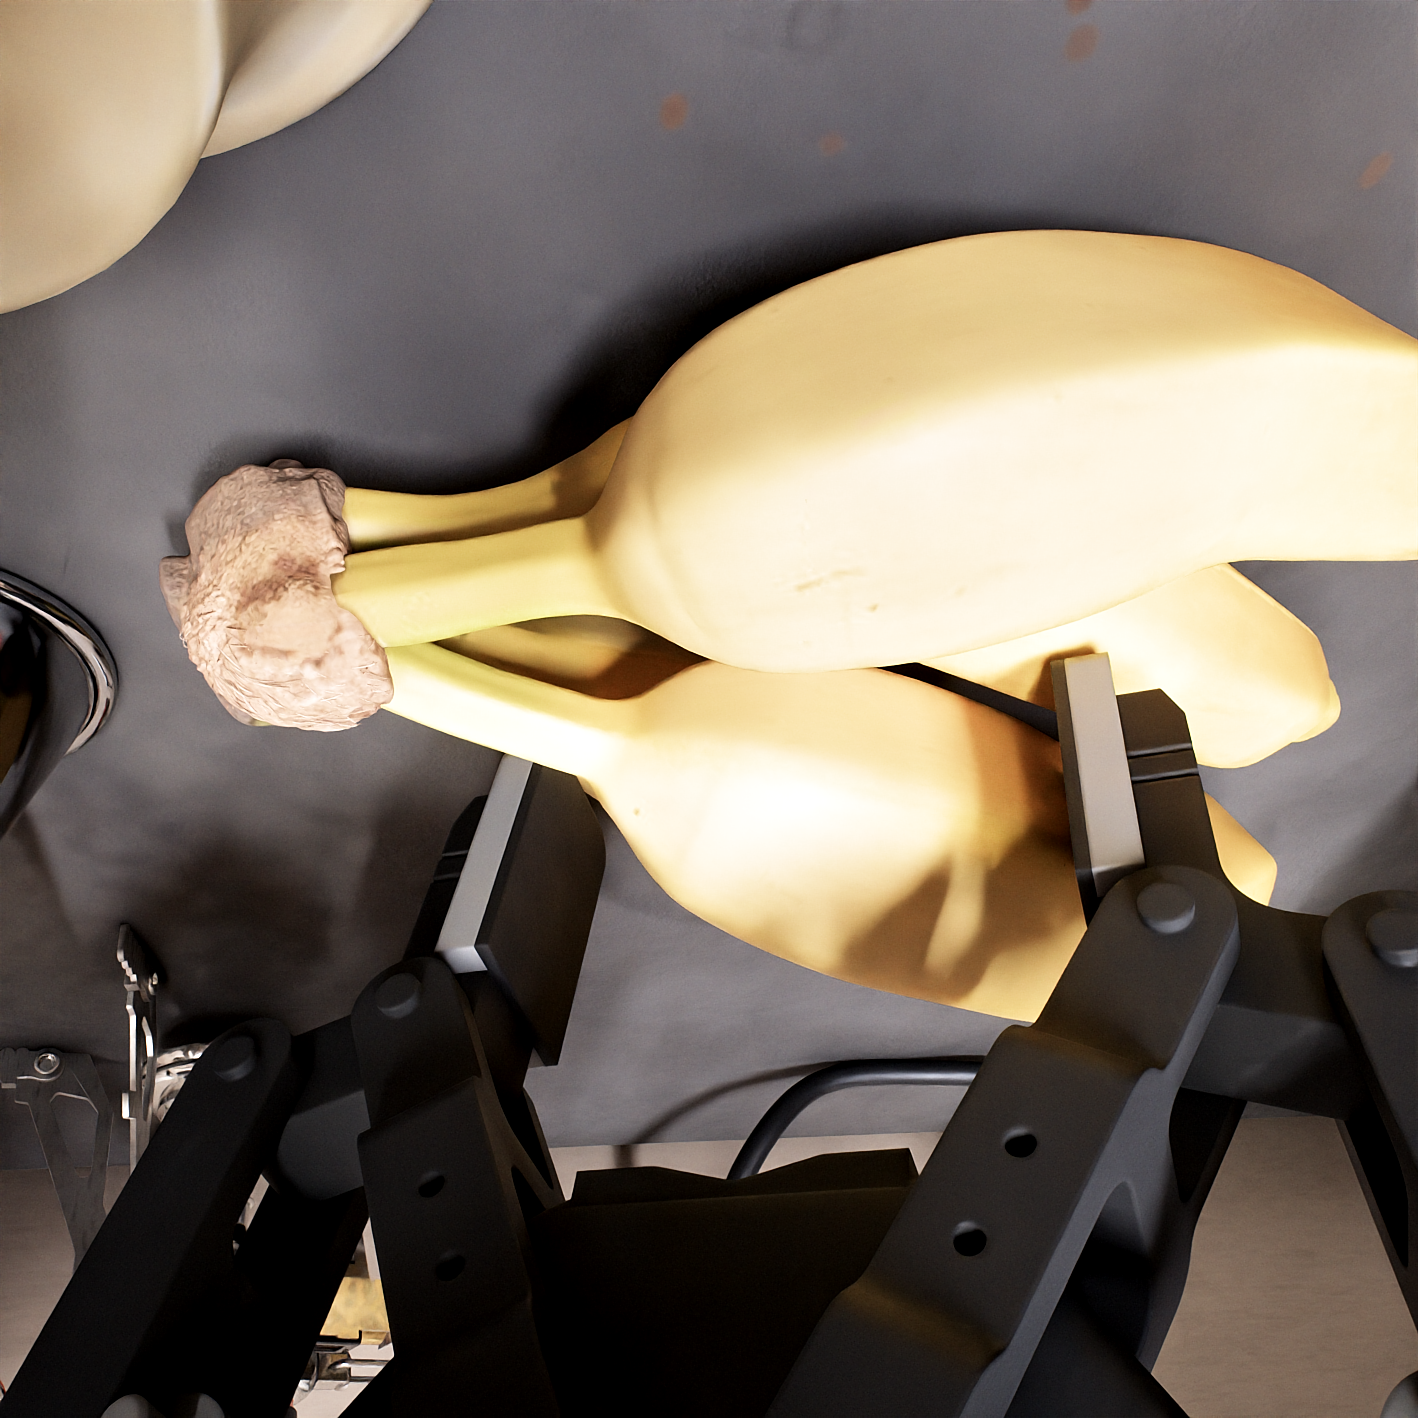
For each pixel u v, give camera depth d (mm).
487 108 134
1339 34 140
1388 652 229
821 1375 96
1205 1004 120
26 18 68
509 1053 159
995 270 127
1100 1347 101
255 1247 155
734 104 137
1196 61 140
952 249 130
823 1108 365
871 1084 339
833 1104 364
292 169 137
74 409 156
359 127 134
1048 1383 99
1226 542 137
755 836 149
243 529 145
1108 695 154
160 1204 138
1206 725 185
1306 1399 382
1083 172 149
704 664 160
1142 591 133
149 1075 257
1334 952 118
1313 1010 120
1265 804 265
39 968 254
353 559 144
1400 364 140
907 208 149
